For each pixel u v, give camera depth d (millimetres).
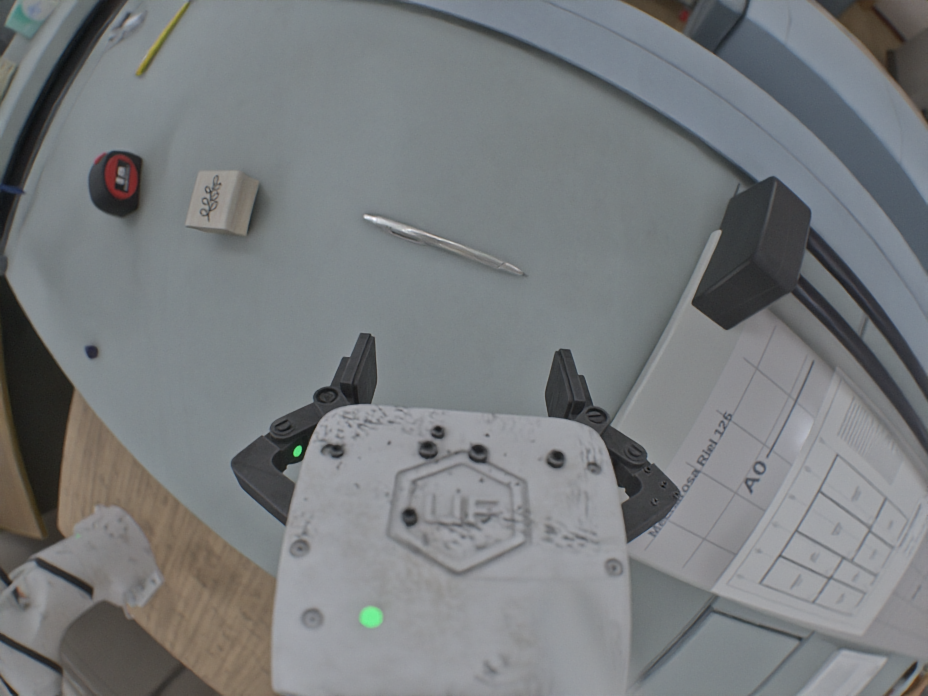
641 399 303
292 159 338
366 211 335
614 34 288
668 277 318
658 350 305
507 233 327
